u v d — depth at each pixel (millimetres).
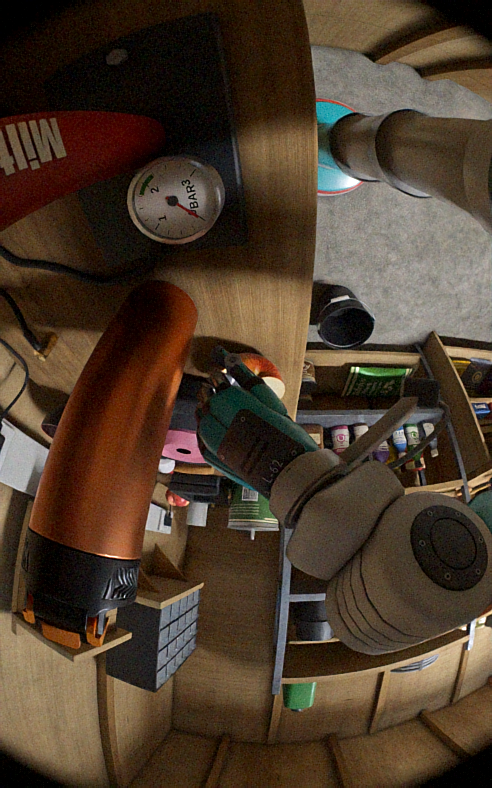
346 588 67
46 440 411
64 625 58
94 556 84
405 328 1228
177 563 1054
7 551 251
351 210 762
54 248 156
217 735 407
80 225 143
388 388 1360
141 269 167
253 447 119
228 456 127
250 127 90
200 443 156
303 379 1277
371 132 161
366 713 398
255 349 258
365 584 57
